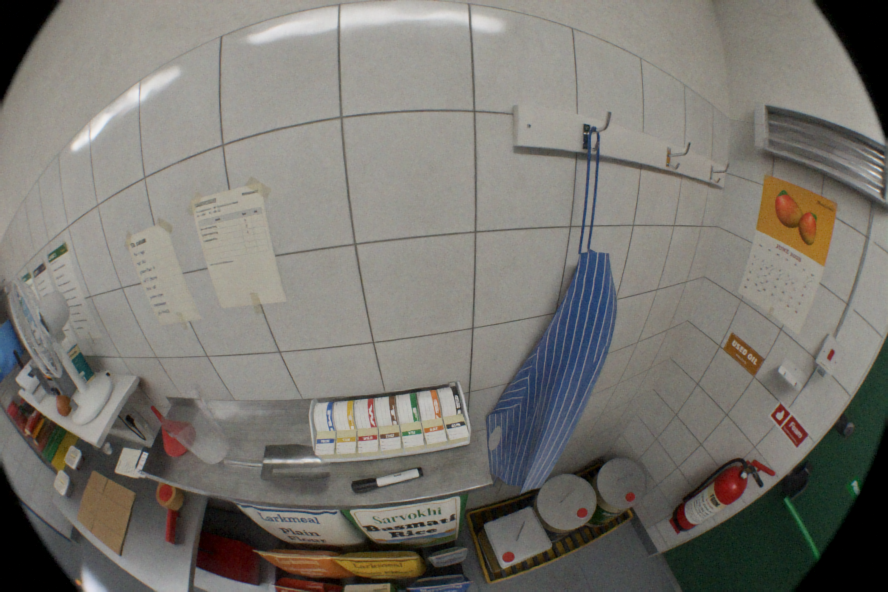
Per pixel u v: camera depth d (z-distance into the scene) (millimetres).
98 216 246
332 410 462
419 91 333
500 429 756
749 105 314
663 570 515
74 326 293
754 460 310
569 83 355
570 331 526
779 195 318
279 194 359
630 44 317
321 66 286
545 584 717
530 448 718
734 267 551
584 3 273
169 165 278
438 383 599
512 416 721
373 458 448
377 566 602
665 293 658
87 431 181
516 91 354
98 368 373
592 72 347
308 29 250
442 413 480
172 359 432
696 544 440
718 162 485
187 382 468
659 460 842
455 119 362
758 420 382
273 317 446
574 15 288
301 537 664
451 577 640
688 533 493
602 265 452
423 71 319
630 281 591
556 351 565
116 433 505
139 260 322
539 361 606
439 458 458
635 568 618
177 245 341
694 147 449
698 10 233
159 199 296
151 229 310
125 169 241
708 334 677
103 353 363
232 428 473
